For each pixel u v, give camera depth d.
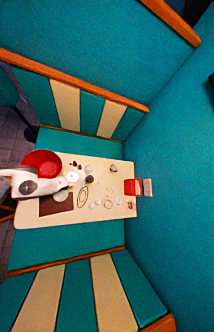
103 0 0.421
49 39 0.535
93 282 0.711
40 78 0.657
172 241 0.602
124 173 1.041
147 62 0.625
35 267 0.799
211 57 0.487
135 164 1.093
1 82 0.729
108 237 1.062
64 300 0.597
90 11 0.448
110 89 0.801
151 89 0.795
